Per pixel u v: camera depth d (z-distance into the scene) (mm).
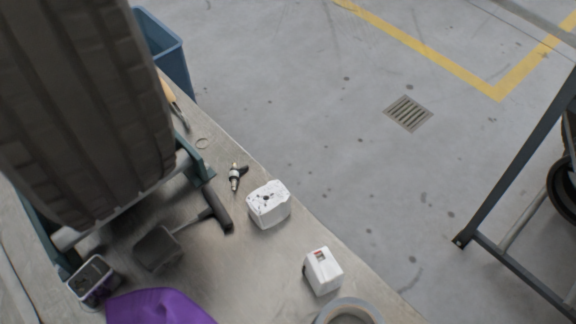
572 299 1391
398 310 662
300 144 2012
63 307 661
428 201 1819
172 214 770
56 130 374
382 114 2125
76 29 349
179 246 678
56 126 373
